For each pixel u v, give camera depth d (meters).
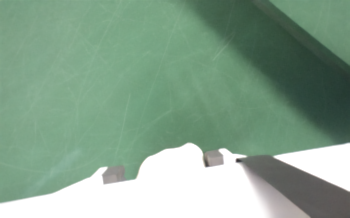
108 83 0.150
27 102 0.153
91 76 0.152
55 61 0.157
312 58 0.140
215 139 0.136
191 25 0.153
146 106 0.144
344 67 0.102
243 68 0.143
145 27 0.156
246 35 0.148
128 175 0.136
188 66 0.147
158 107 0.143
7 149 0.147
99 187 0.061
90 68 0.154
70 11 0.165
